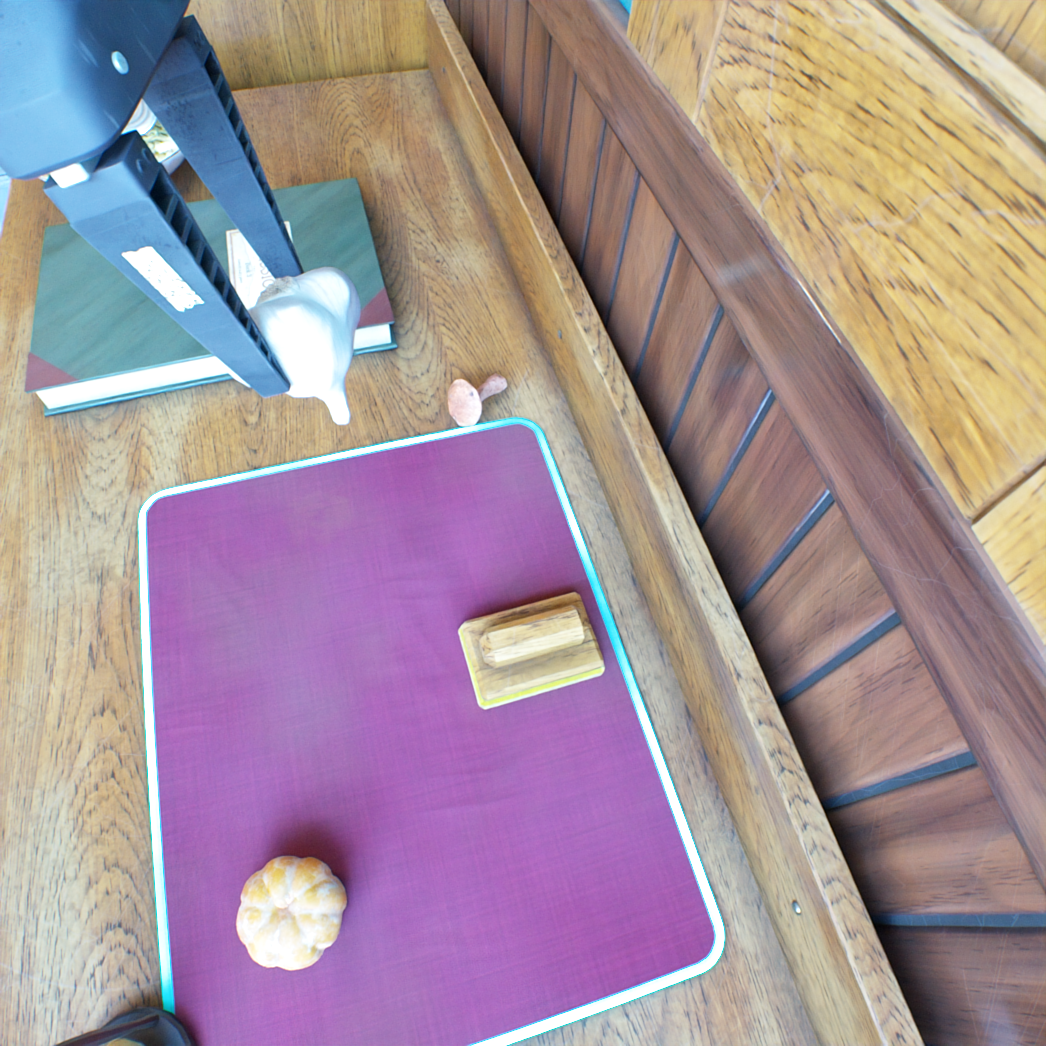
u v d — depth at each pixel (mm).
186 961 383
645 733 468
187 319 248
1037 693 216
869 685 333
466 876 417
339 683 472
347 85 849
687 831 437
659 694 485
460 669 483
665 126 371
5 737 439
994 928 278
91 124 176
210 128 266
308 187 687
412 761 449
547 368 627
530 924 405
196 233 231
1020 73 117
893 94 141
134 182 196
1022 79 116
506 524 542
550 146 608
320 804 432
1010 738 230
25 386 542
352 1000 379
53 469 544
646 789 449
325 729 456
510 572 522
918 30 133
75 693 457
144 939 389
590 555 536
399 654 485
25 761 433
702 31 201
